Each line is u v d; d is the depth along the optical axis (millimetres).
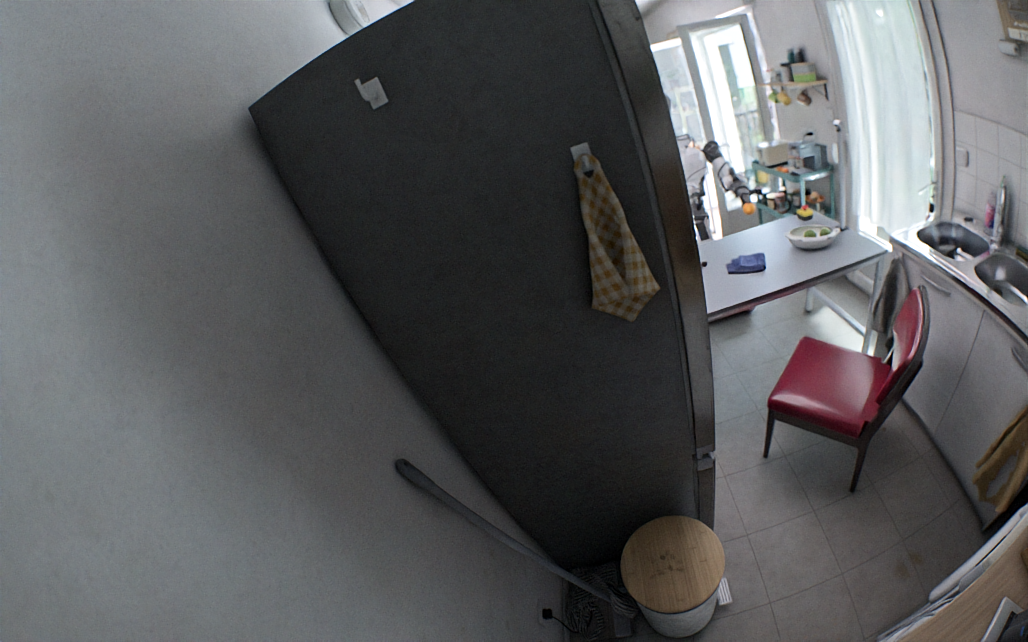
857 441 1031
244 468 372
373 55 460
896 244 1120
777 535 1182
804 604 886
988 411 639
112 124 260
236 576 293
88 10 158
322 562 421
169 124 354
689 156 2046
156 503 244
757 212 2974
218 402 369
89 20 168
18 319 137
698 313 667
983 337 679
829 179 2107
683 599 745
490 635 721
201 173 411
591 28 434
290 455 451
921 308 849
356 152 539
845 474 1222
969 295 732
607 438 859
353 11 887
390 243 621
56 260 192
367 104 499
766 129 2564
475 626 685
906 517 885
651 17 3911
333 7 865
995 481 523
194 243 387
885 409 882
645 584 824
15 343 130
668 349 713
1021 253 578
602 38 449
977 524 574
